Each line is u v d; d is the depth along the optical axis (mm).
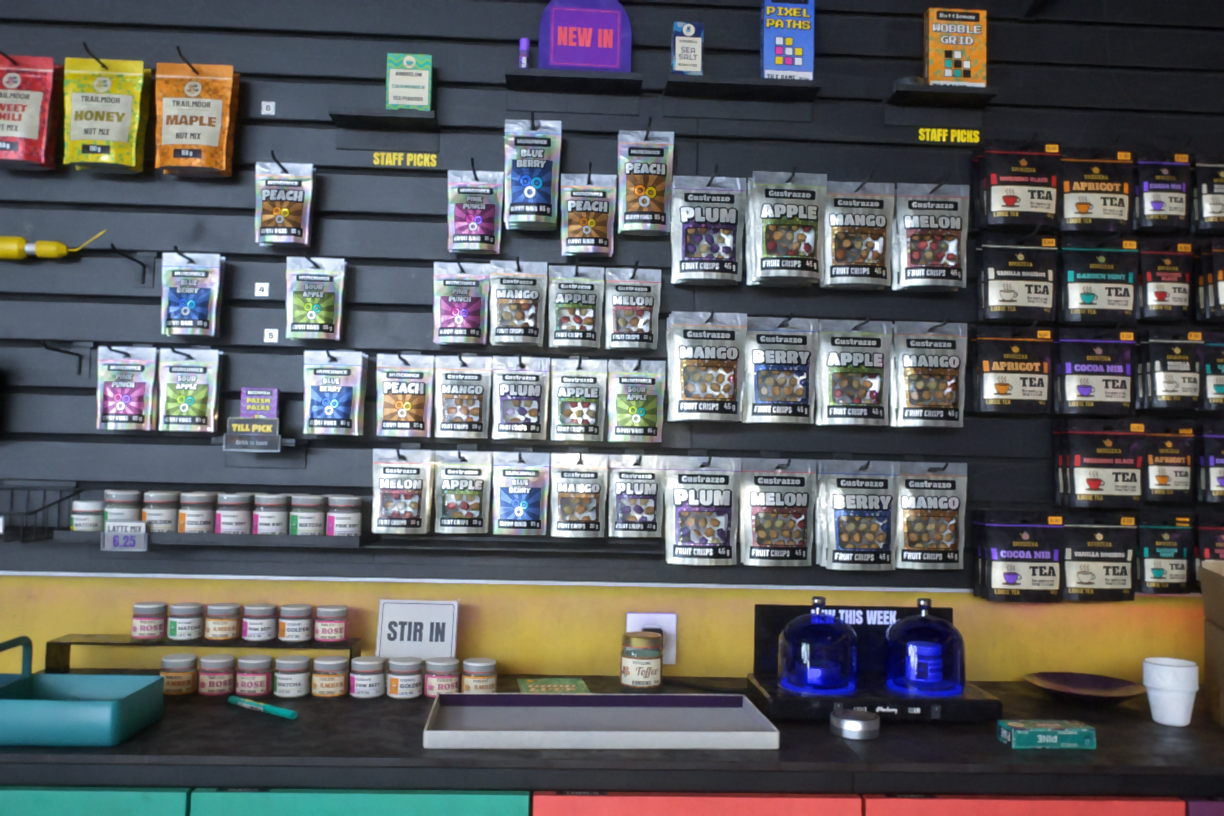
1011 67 1775
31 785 1229
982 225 1704
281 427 1685
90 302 1683
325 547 1556
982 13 1734
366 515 1684
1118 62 1783
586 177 1676
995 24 1777
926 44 1740
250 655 1519
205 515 1566
